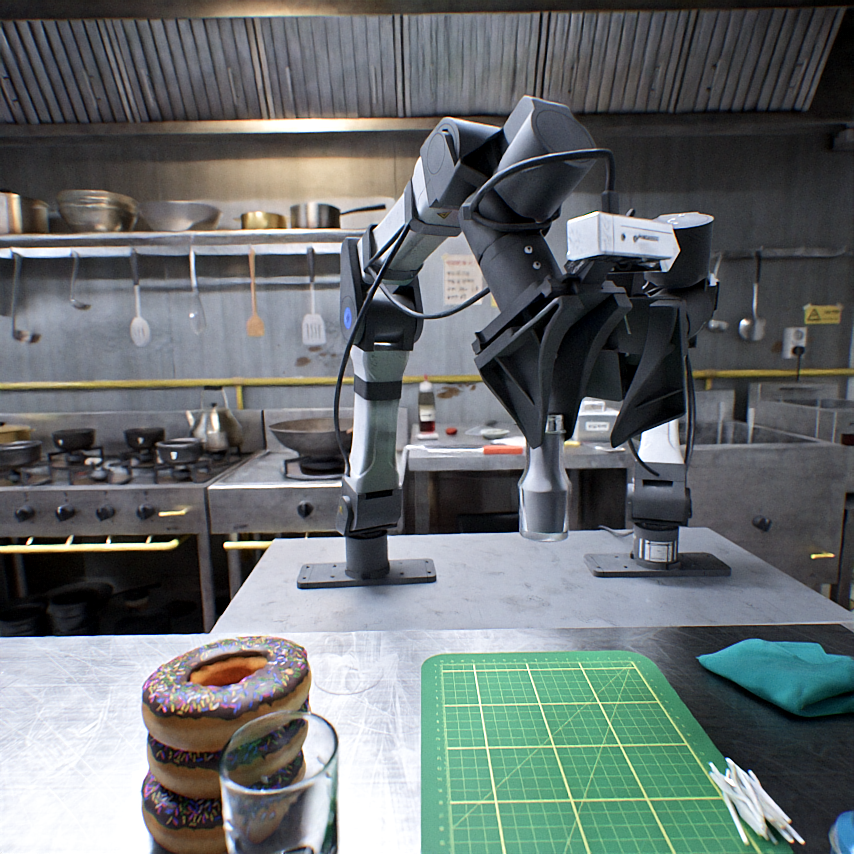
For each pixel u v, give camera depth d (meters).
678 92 2.024
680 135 2.128
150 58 1.931
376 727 0.443
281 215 1.987
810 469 1.607
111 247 1.890
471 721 0.443
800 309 2.221
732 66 1.964
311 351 2.239
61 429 2.200
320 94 2.018
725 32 1.915
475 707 0.460
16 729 0.448
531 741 0.420
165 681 0.338
